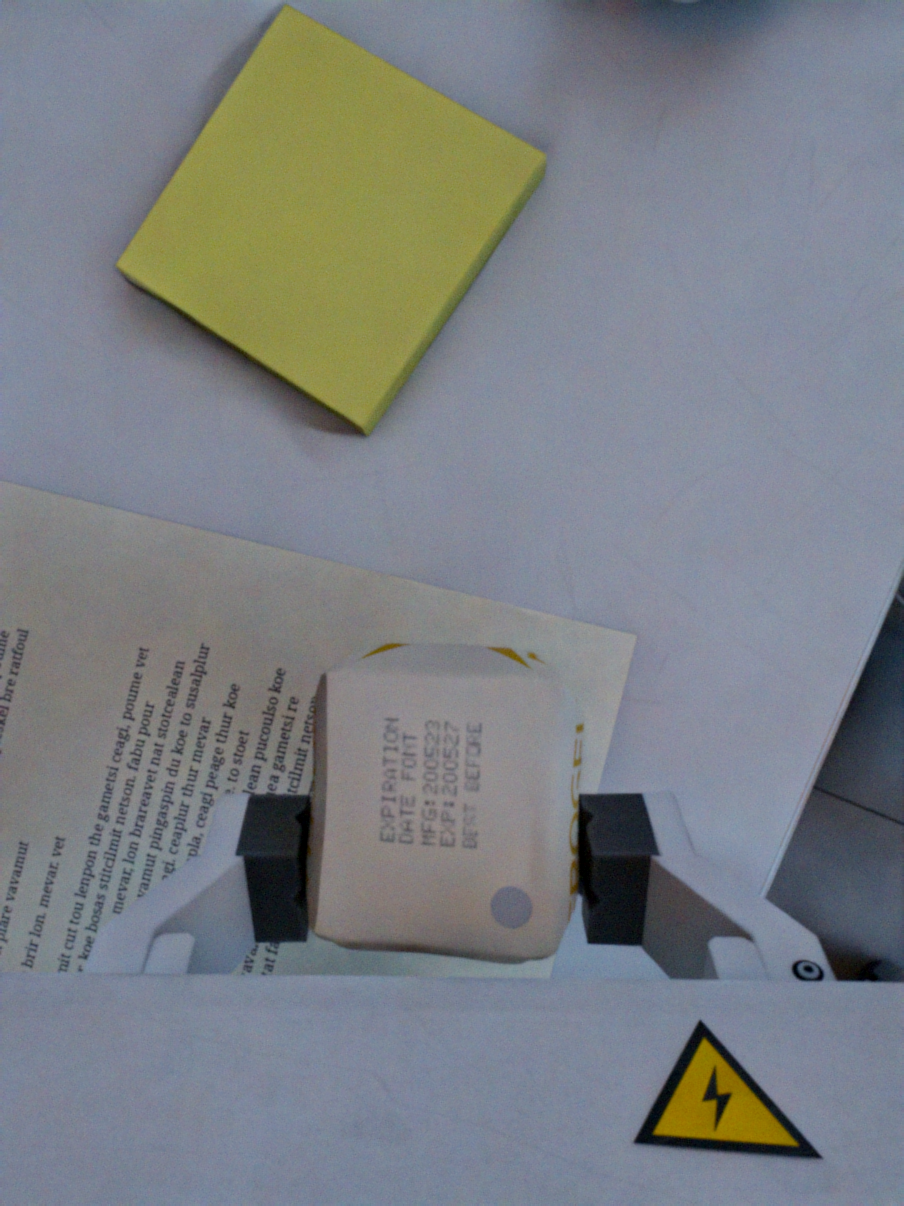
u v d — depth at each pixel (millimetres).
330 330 248
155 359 266
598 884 152
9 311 274
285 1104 106
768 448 239
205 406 263
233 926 156
